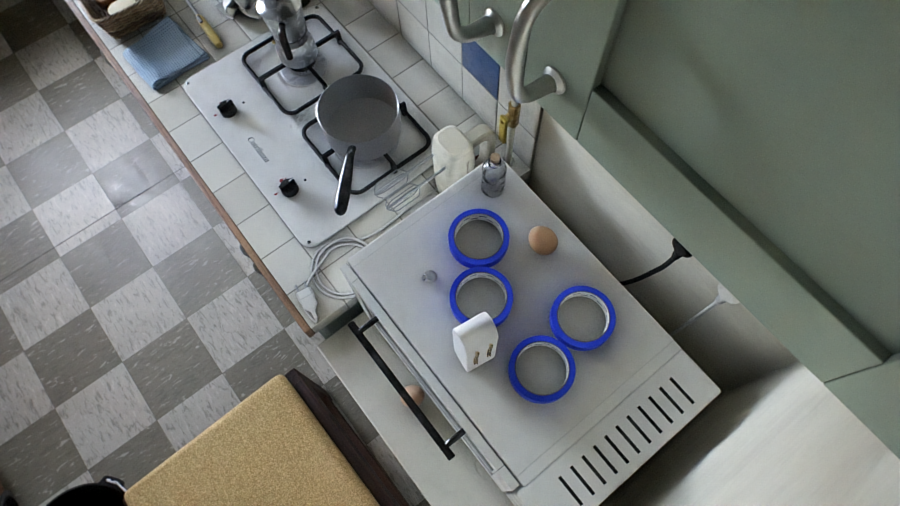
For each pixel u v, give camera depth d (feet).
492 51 1.488
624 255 3.996
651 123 1.191
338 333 4.011
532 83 1.292
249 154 4.372
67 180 7.630
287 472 4.890
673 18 0.977
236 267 7.179
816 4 0.766
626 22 1.072
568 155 3.783
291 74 4.612
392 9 4.601
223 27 4.838
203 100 4.547
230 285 7.097
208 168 4.366
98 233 7.357
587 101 1.282
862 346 1.047
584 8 1.101
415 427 3.785
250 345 6.832
